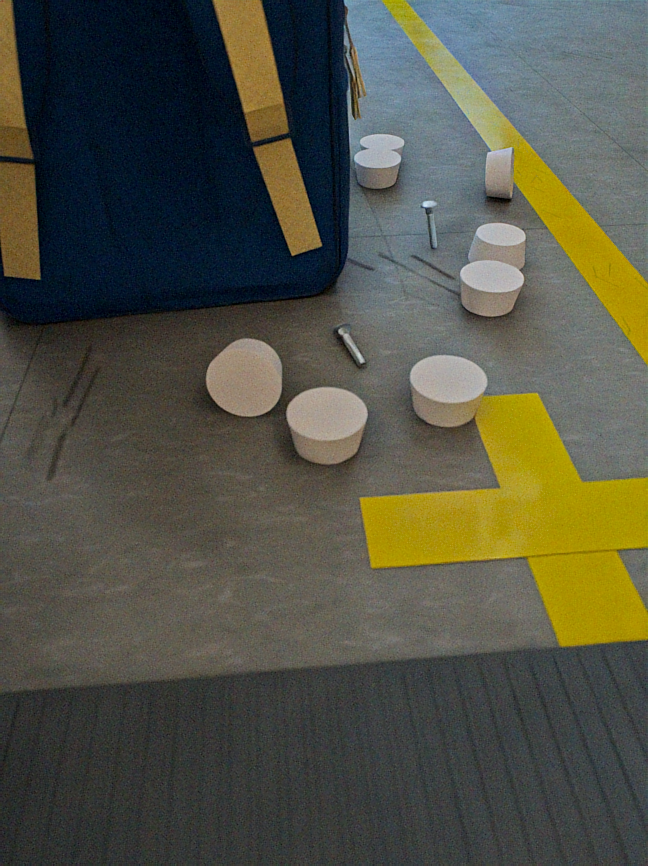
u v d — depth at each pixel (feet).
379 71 3.410
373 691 1.009
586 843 0.857
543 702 0.994
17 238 1.531
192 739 0.959
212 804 0.896
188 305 1.790
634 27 4.061
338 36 1.439
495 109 2.964
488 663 1.040
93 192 1.534
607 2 4.587
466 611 1.121
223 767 0.929
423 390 1.417
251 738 0.958
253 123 1.373
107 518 1.274
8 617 1.119
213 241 1.672
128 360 1.638
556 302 1.812
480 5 4.536
